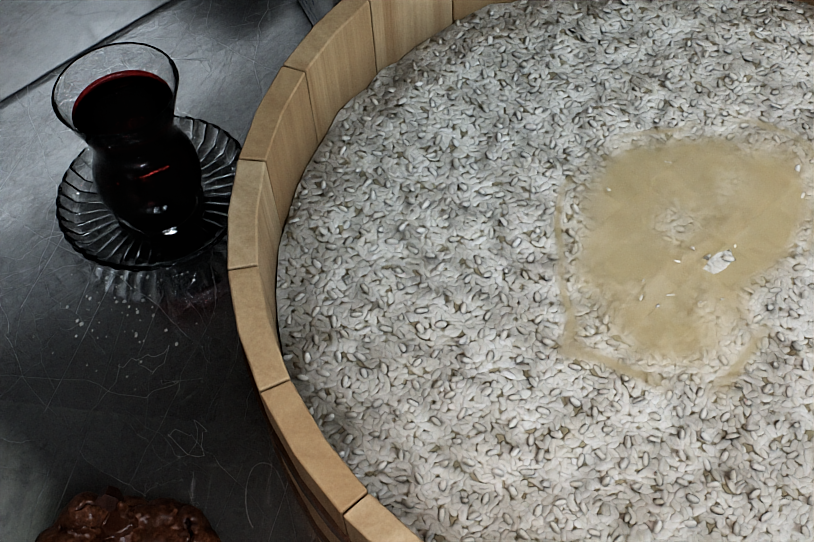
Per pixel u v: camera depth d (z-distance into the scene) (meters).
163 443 0.513
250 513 0.491
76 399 0.528
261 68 0.654
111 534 0.459
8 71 0.635
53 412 0.524
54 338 0.549
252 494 0.496
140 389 0.530
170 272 0.570
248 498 0.495
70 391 0.531
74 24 0.647
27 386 0.533
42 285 0.568
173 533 0.462
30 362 0.541
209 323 0.551
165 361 0.539
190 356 0.540
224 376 0.532
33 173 0.613
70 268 0.574
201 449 0.510
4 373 0.538
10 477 0.505
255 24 0.676
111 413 0.523
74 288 0.566
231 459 0.507
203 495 0.497
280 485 0.498
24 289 0.567
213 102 0.639
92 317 0.555
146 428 0.518
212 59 0.660
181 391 0.529
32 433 0.518
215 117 0.632
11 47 0.625
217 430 0.516
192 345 0.543
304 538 0.483
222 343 0.543
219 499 0.495
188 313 0.554
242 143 0.620
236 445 0.511
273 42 0.666
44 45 0.641
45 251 0.581
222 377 0.532
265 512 0.491
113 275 0.570
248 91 0.643
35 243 0.584
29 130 0.633
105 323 0.553
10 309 0.560
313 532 0.485
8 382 0.535
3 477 0.506
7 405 0.528
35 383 0.534
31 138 0.629
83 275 0.571
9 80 0.639
